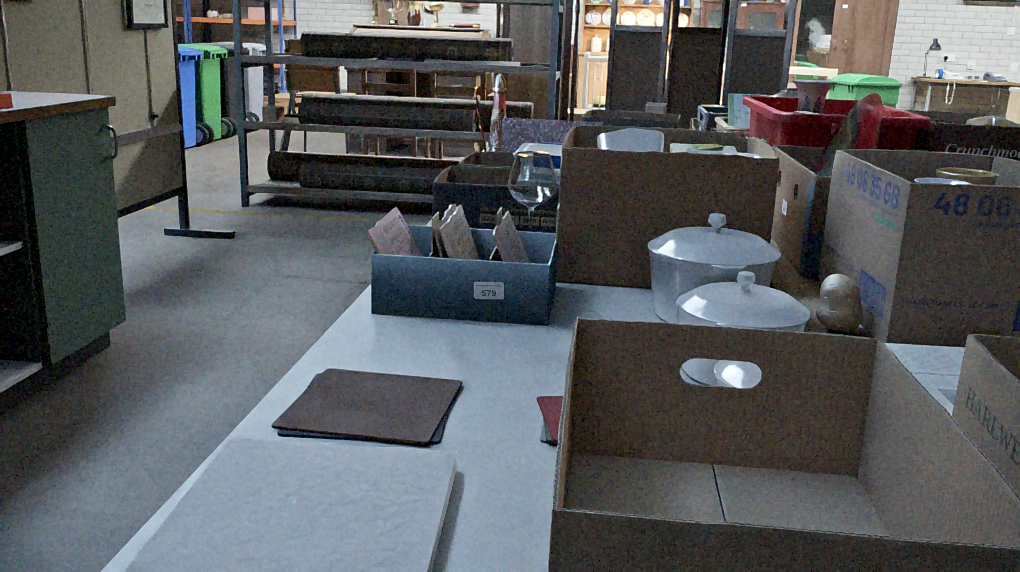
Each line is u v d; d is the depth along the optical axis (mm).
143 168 4430
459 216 1643
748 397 1006
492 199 2132
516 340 1426
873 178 1520
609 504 936
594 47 10899
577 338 1008
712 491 971
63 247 2848
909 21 10589
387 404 1152
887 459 919
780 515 927
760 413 1010
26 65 3492
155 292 3938
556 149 2242
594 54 10607
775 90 5262
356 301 1593
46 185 2741
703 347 997
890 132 2244
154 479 2366
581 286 1735
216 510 867
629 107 5456
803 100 2304
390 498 901
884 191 1469
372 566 788
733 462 1029
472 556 845
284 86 11033
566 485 898
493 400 1196
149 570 771
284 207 5778
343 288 4095
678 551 601
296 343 3386
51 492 2285
